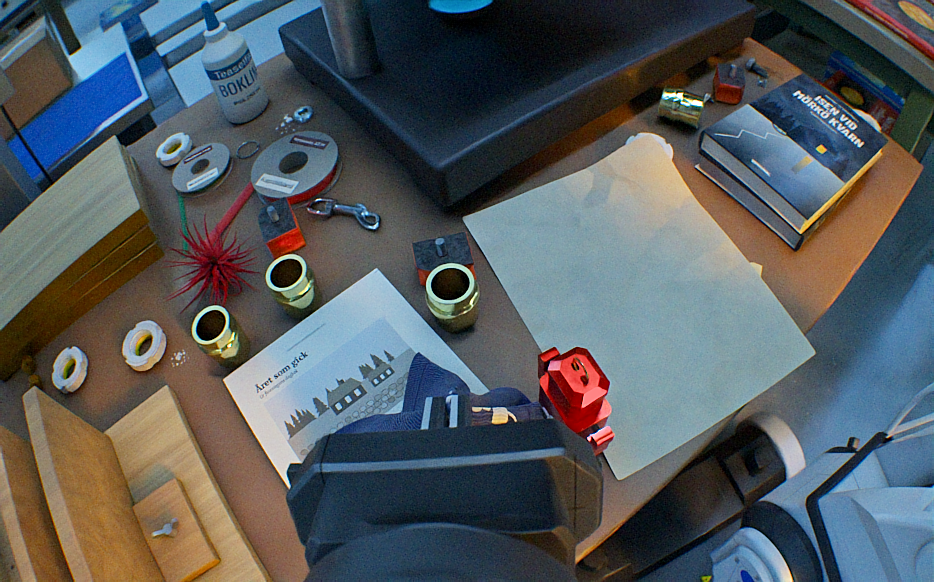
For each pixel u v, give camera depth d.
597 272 0.498
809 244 0.498
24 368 0.475
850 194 0.529
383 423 0.351
